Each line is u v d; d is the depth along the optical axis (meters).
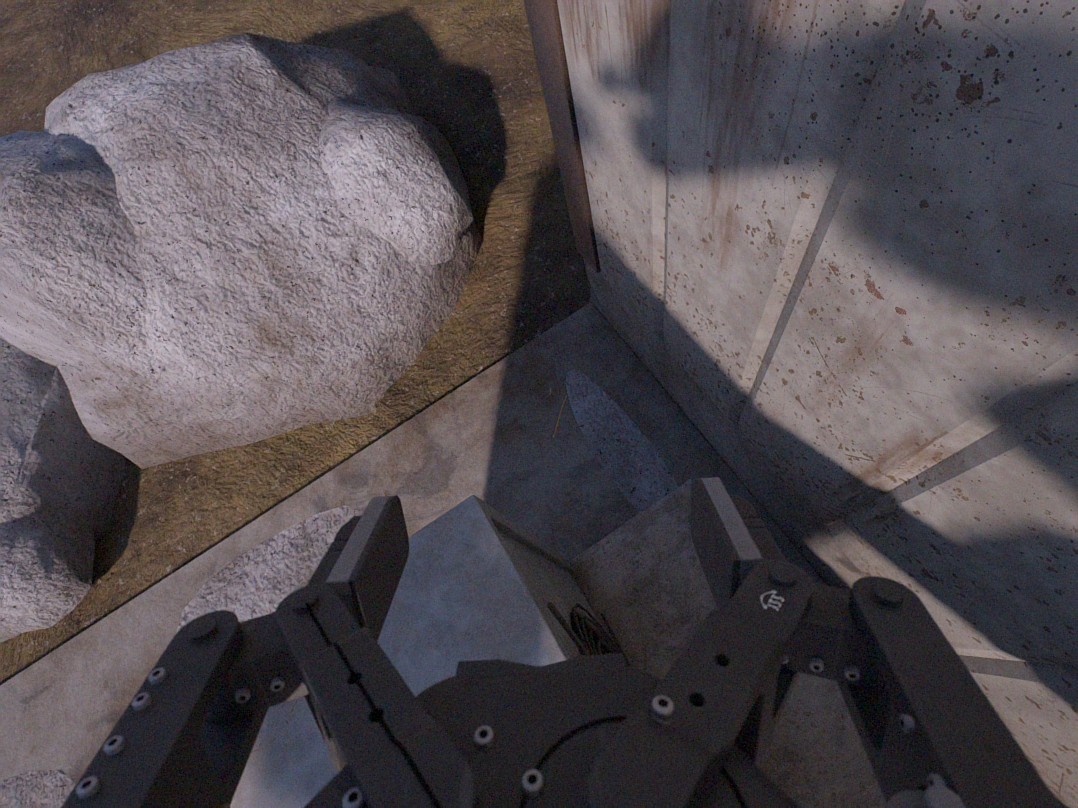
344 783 0.080
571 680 0.094
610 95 0.690
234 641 0.107
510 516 1.241
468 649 0.447
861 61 0.366
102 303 1.113
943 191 0.364
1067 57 0.265
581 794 0.076
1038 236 0.327
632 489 1.212
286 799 0.428
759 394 0.822
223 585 1.297
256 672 0.109
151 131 1.145
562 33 0.705
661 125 0.637
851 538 0.832
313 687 0.089
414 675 0.447
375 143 1.227
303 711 0.451
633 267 0.986
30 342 1.172
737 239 0.625
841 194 0.446
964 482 0.520
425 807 0.068
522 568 0.556
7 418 1.296
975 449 0.490
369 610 0.128
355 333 1.301
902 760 0.088
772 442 0.887
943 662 0.091
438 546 0.486
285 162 1.229
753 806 0.074
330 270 1.250
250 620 0.117
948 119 0.333
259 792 0.433
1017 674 0.642
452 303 1.506
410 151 1.283
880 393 0.555
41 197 1.061
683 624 0.965
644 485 1.210
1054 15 0.260
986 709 0.083
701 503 0.145
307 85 1.332
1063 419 0.386
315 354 1.278
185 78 1.232
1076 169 0.289
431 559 0.482
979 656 0.711
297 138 1.255
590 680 0.093
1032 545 0.488
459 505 0.498
